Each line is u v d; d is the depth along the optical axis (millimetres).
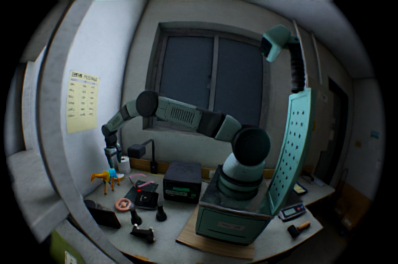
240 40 681
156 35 621
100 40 328
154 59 722
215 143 751
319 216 737
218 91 790
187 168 627
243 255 218
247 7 497
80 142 376
